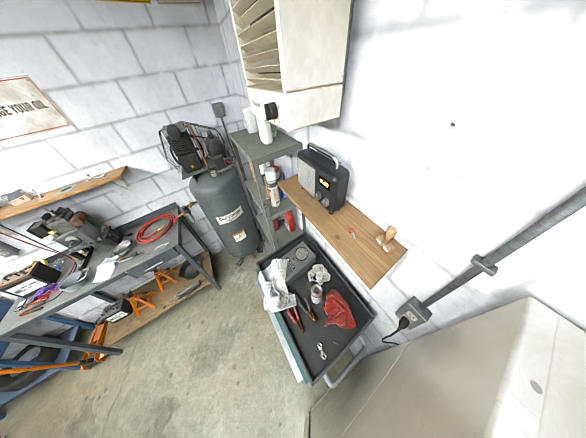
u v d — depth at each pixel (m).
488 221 0.280
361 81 0.388
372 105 0.389
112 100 0.981
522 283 0.268
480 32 0.206
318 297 0.735
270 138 0.747
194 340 1.556
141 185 1.324
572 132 0.176
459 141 0.266
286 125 0.351
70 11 0.738
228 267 2.111
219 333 1.592
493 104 0.222
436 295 0.416
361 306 0.784
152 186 1.379
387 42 0.306
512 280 0.279
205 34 1.076
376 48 0.328
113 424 1.168
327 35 0.288
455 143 0.263
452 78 0.249
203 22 1.039
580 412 0.159
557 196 0.203
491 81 0.216
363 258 0.455
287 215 1.163
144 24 0.899
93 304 1.581
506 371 0.190
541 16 0.165
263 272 0.942
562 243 0.213
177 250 1.320
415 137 0.335
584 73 0.157
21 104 0.785
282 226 1.327
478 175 0.269
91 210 1.200
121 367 1.419
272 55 0.306
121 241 1.307
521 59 0.187
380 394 0.442
